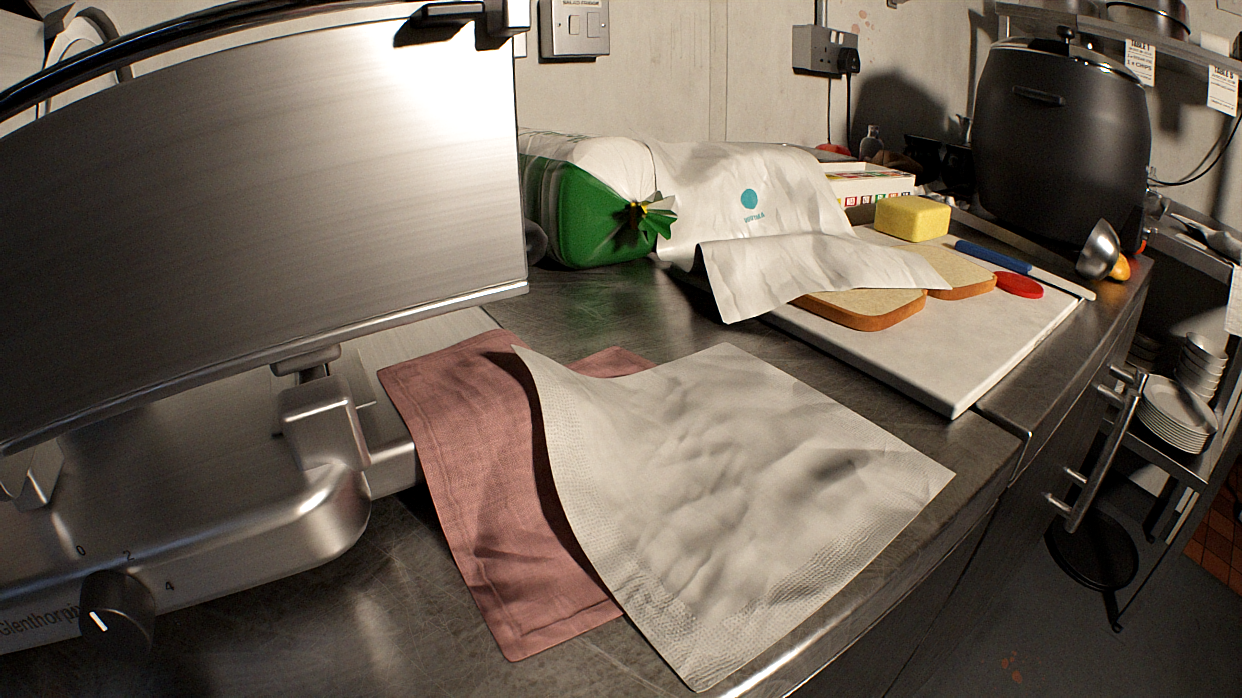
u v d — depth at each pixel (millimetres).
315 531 178
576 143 461
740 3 770
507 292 204
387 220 169
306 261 159
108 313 124
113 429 202
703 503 240
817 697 234
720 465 262
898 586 213
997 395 310
